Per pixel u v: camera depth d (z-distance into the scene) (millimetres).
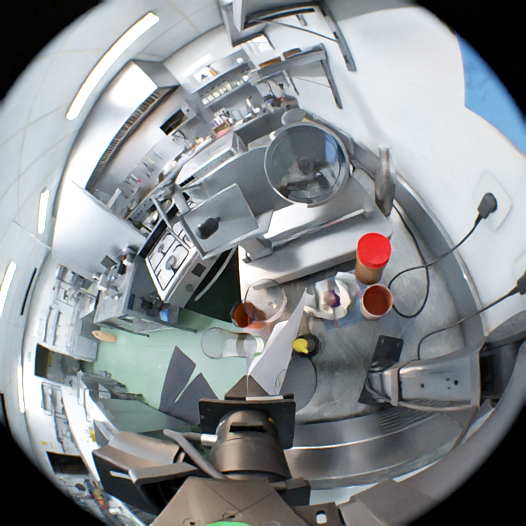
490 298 128
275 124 1849
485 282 148
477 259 172
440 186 245
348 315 427
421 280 351
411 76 115
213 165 1357
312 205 519
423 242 384
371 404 273
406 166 358
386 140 388
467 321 199
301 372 401
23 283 1153
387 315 371
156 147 2358
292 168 477
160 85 1049
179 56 1098
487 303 138
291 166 474
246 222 361
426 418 115
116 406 1021
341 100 486
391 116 286
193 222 379
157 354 1912
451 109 86
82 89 398
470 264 201
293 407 136
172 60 1124
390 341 329
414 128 230
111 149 1912
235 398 150
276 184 503
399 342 317
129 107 1069
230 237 385
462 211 194
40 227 1315
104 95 785
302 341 331
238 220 362
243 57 1305
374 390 218
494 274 116
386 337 340
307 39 286
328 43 233
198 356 1612
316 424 298
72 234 1012
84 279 3607
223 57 1269
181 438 71
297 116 386
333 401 332
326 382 369
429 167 256
